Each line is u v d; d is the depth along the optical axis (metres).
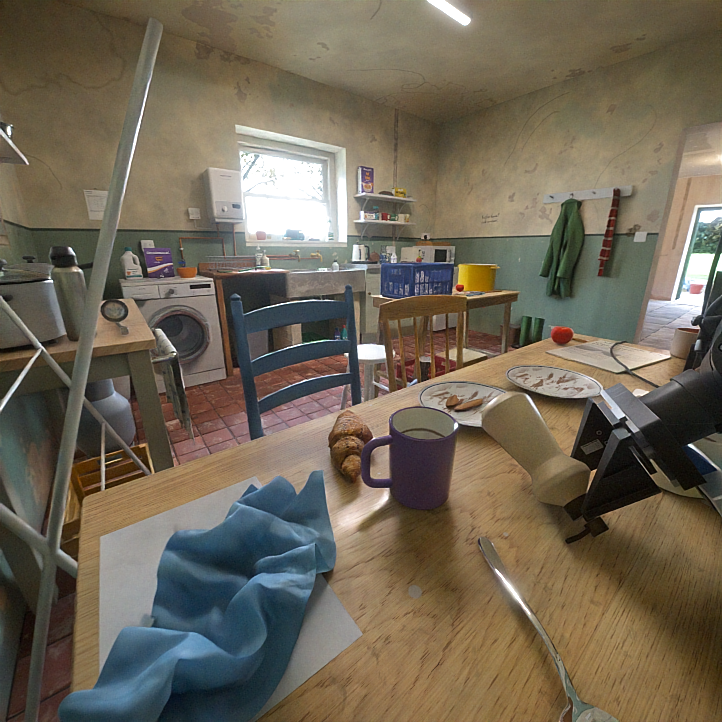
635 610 0.259
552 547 0.320
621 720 0.193
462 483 0.413
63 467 0.377
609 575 0.289
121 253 2.564
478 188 4.026
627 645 0.234
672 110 2.537
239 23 2.313
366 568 0.300
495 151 3.766
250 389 0.807
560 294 3.507
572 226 3.203
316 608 0.265
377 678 0.219
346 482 0.415
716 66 2.291
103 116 2.295
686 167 6.004
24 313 0.820
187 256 2.860
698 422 0.277
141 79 0.337
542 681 0.215
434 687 0.214
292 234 3.531
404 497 0.368
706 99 2.372
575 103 3.055
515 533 0.337
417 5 2.147
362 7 2.170
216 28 2.360
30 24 1.955
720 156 5.231
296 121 3.148
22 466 1.205
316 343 0.949
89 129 2.266
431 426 0.411
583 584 0.282
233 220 2.850
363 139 3.642
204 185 2.775
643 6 2.068
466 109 3.800
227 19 2.267
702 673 0.214
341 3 2.131
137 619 0.253
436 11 2.202
